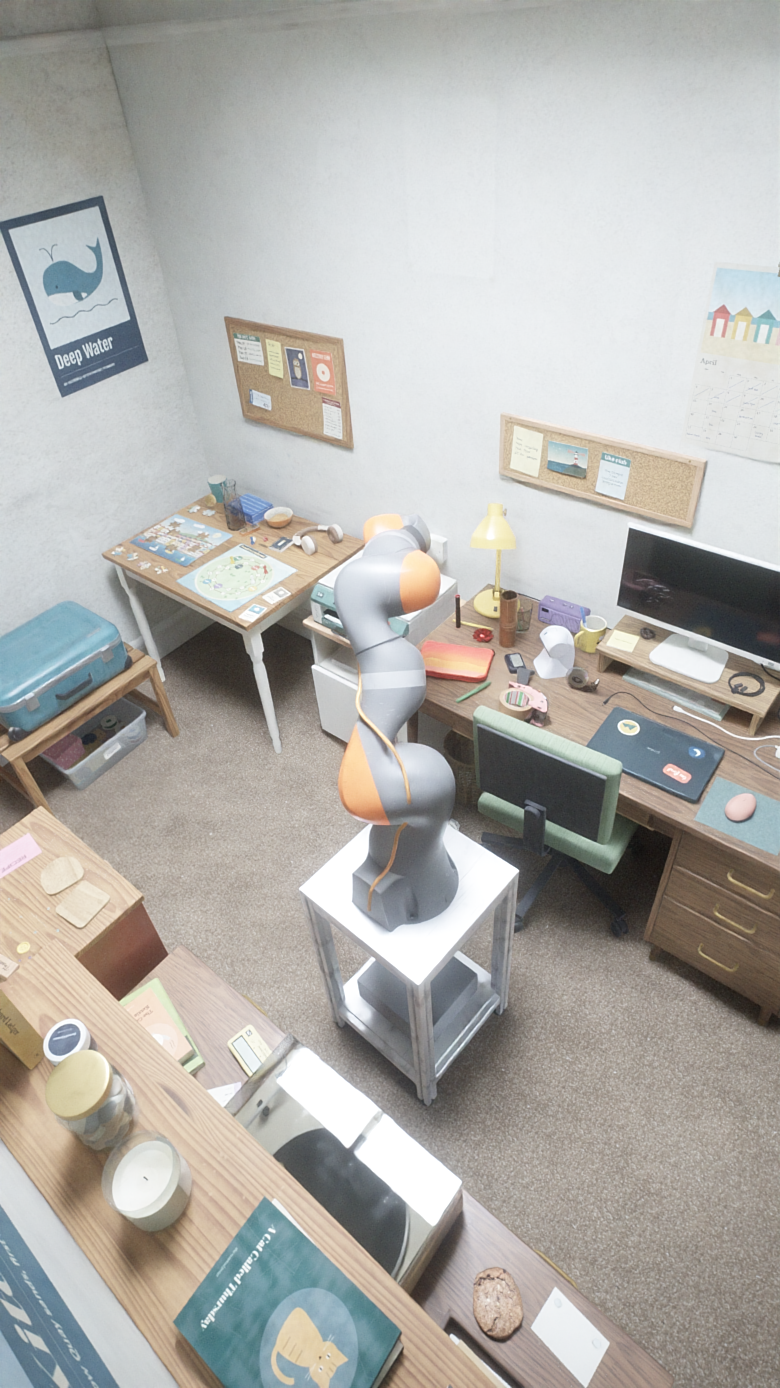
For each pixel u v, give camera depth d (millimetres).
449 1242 1323
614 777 1849
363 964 2489
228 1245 819
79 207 2697
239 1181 887
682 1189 1951
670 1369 1706
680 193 1730
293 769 3159
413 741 2619
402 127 2066
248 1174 892
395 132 2087
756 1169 1971
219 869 2815
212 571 3006
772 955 2003
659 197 1762
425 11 1859
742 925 2013
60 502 3072
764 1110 2071
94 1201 884
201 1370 767
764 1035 2217
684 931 2185
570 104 1776
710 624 2099
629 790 2010
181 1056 1559
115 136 2703
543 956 2458
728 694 2106
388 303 2414
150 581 3028
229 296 2858
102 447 3124
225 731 3360
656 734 2124
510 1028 2294
